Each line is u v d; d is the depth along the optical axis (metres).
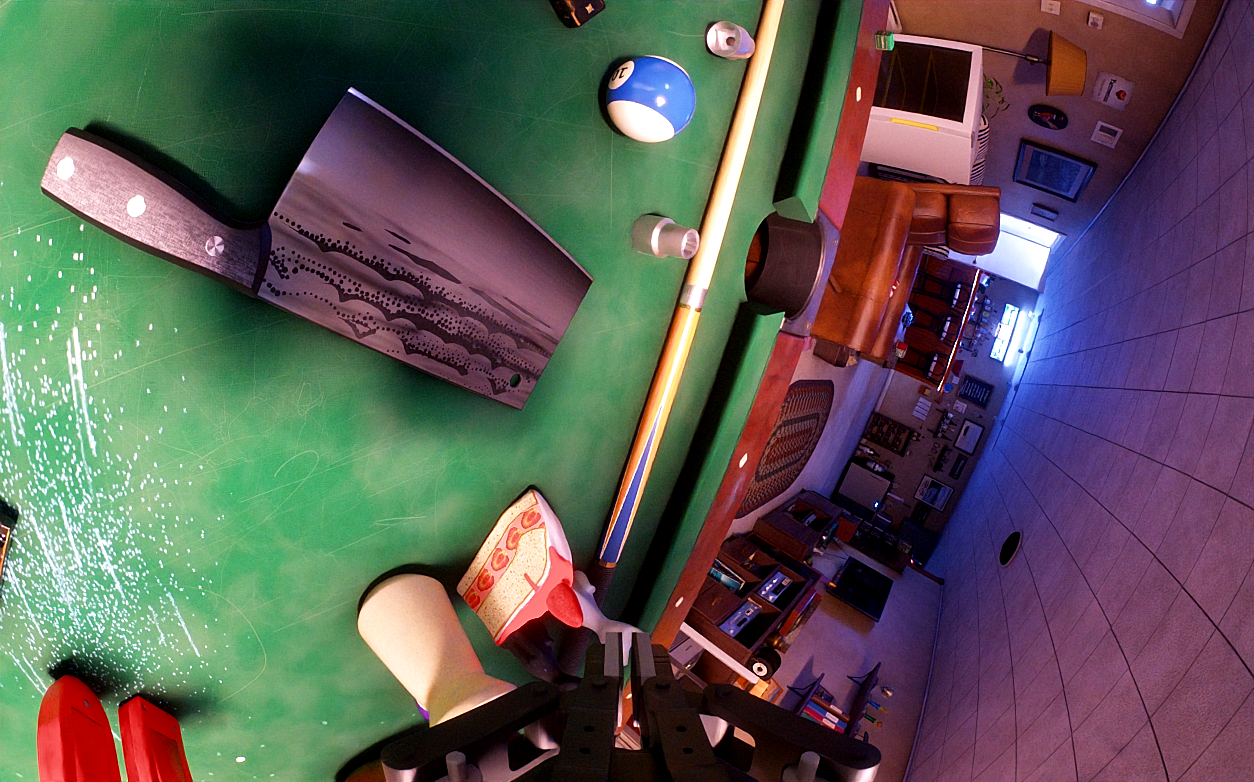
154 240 0.110
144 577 0.151
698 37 0.283
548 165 0.250
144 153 0.103
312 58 0.137
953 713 1.894
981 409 6.099
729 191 0.357
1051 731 0.871
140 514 0.145
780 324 0.480
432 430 0.268
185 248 0.122
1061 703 0.927
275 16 0.115
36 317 0.085
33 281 0.080
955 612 3.238
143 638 0.152
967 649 2.383
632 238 0.324
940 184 1.625
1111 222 2.179
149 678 0.155
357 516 0.249
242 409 0.178
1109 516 1.291
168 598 0.164
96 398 0.118
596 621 0.396
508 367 0.287
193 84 0.106
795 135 0.421
